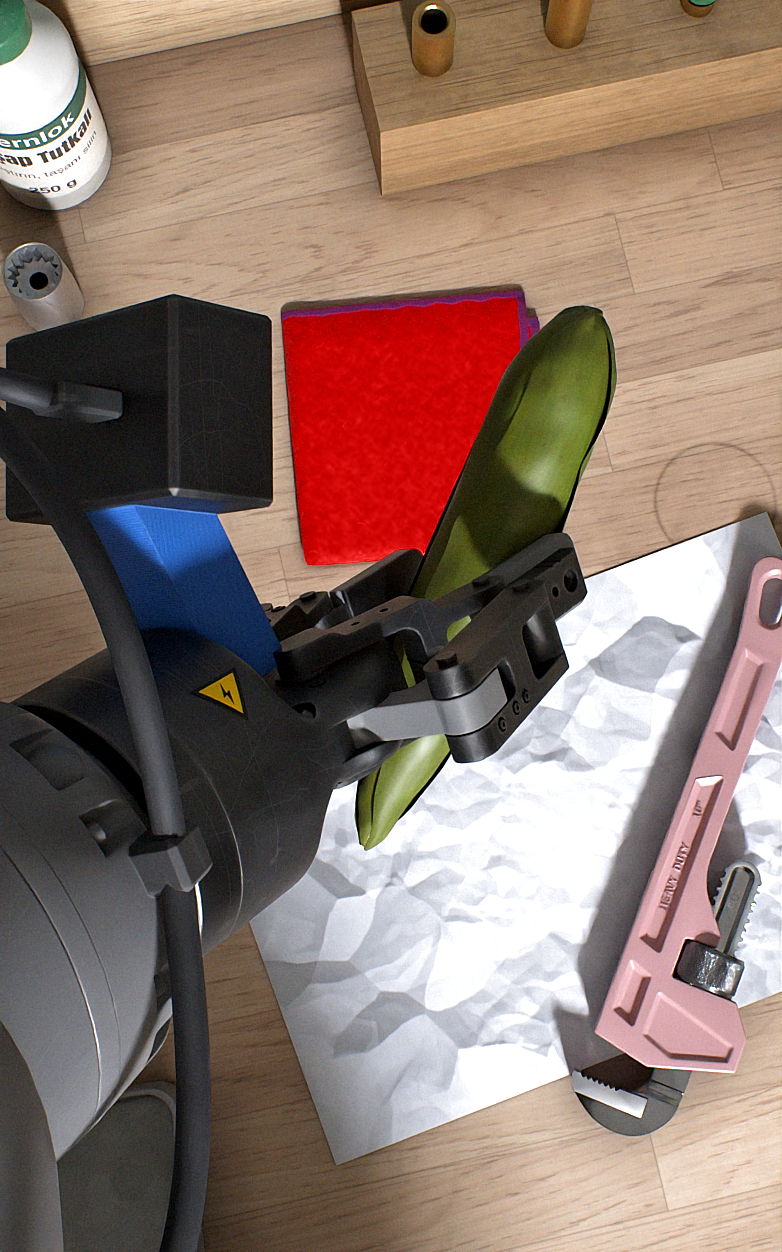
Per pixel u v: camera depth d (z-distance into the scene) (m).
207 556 0.413
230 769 0.384
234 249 0.831
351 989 0.779
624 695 0.799
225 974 0.780
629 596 0.806
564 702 0.799
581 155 0.839
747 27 0.773
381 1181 0.767
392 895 0.785
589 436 0.487
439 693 0.400
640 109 0.804
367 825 0.523
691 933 0.761
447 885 0.786
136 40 0.828
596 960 0.781
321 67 0.845
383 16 0.772
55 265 0.783
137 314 0.391
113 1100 0.358
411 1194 0.766
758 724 0.779
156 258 0.830
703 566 0.809
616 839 0.790
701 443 0.818
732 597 0.807
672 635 0.804
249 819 0.386
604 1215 0.766
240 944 0.782
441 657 0.402
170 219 0.833
